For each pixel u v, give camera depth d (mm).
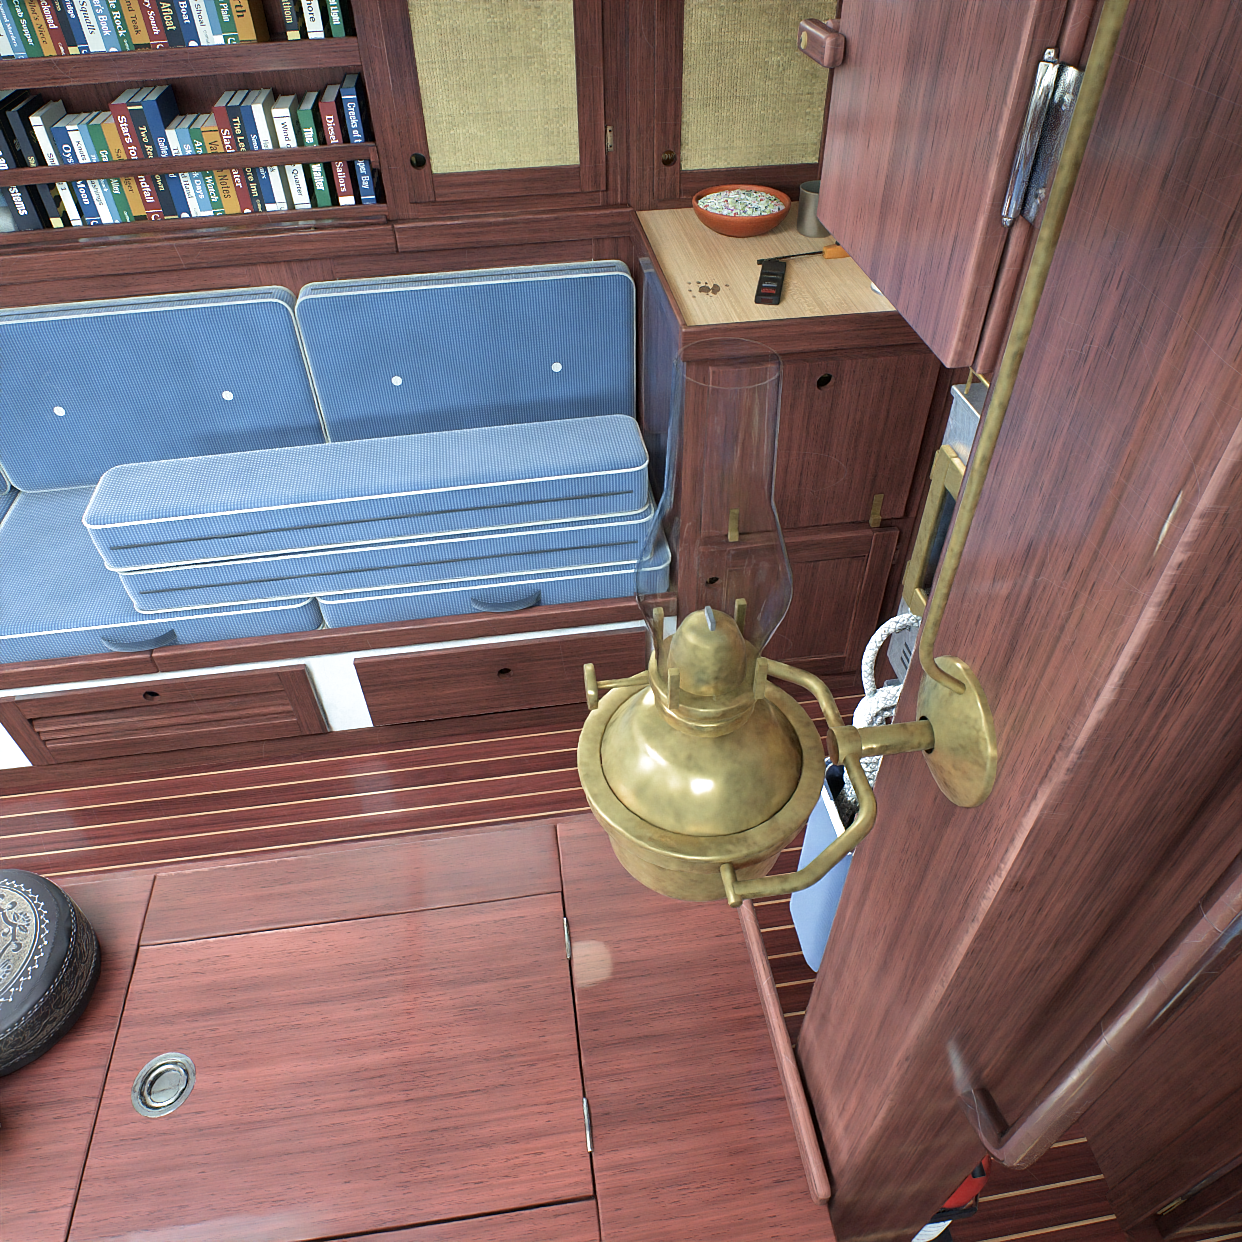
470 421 2083
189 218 1864
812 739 410
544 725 2081
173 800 1942
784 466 1662
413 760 2013
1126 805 367
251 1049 835
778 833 374
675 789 373
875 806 391
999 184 319
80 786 1972
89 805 1934
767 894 363
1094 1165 1397
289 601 1767
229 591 1730
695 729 365
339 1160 766
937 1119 629
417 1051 833
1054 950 456
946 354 367
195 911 940
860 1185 724
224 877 970
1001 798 390
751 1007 858
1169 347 260
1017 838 383
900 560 1894
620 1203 740
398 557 1733
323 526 1660
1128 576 290
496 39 1714
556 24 1712
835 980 669
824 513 1753
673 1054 828
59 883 995
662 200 1927
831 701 435
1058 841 379
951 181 347
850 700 2122
